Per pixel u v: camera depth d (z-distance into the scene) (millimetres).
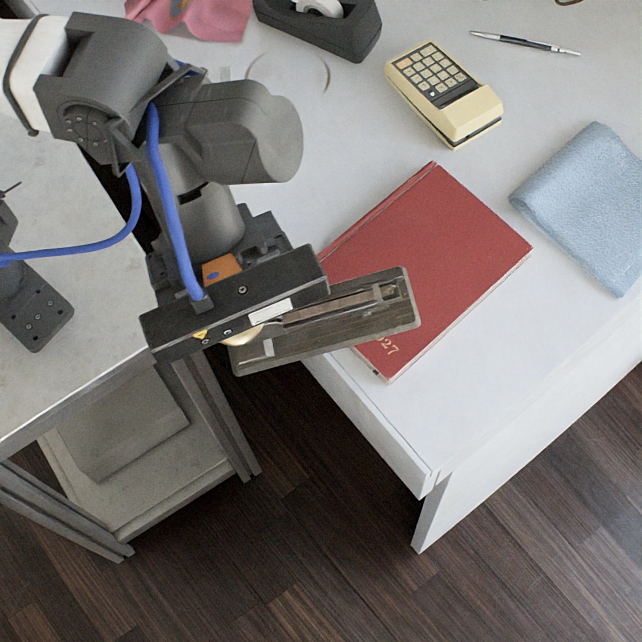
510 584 1504
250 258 624
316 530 1562
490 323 884
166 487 1454
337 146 975
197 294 541
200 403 1150
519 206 925
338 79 1013
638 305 953
